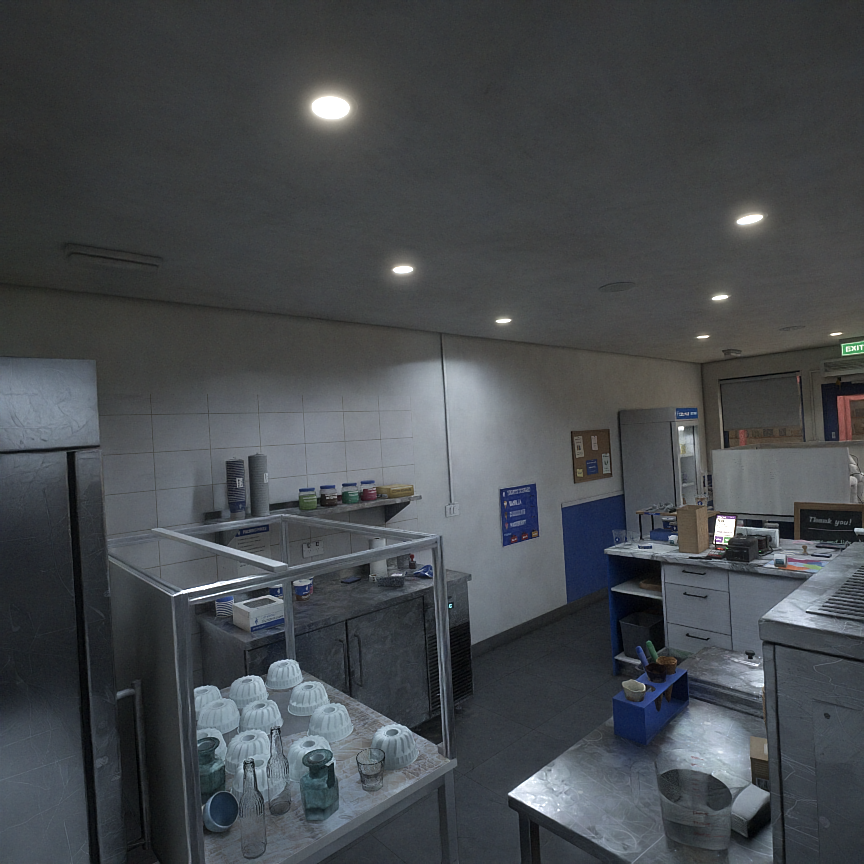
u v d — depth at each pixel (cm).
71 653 111.2
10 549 105.4
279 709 208.0
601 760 146.0
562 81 128.5
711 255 271.0
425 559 411.3
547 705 355.0
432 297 322.0
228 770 169.2
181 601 119.7
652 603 432.2
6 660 104.1
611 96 135.4
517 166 168.9
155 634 128.1
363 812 147.0
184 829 118.0
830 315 454.1
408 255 245.6
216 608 291.2
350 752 176.2
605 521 582.5
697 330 492.1
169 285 267.7
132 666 146.3
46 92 120.7
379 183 174.8
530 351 509.3
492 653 445.5
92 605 114.2
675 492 567.4
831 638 83.8
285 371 341.8
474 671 413.4
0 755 102.7
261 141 146.4
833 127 155.2
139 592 137.4
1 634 103.8
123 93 123.0
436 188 180.8
